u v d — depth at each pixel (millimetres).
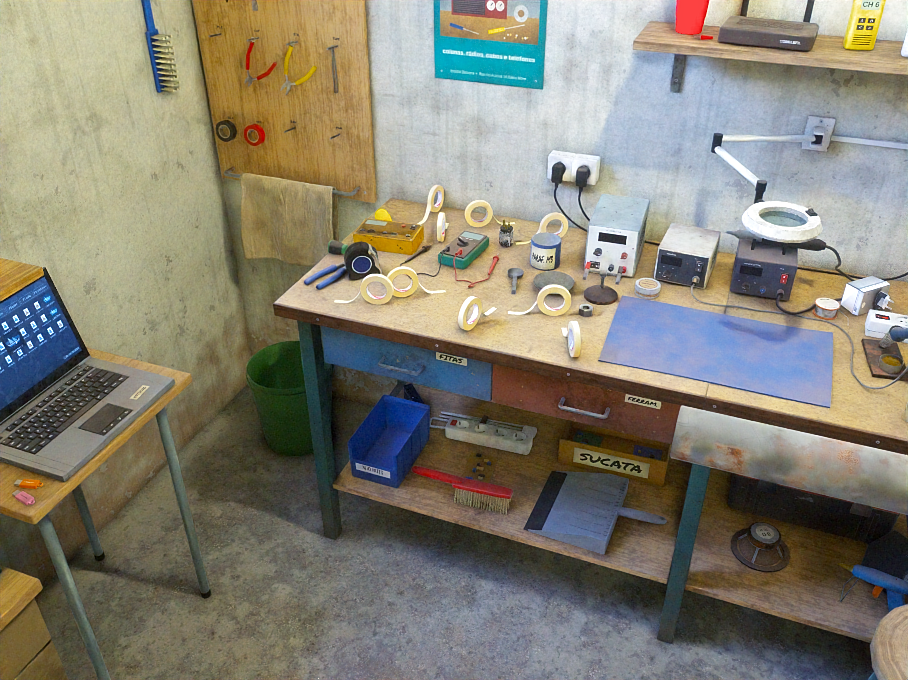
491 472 2349
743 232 1971
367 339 1953
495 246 2206
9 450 1655
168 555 2383
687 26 1828
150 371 1907
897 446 1560
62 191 2075
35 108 1950
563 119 2156
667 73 2002
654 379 1709
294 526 2475
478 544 2415
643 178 2159
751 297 1983
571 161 2165
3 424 1723
